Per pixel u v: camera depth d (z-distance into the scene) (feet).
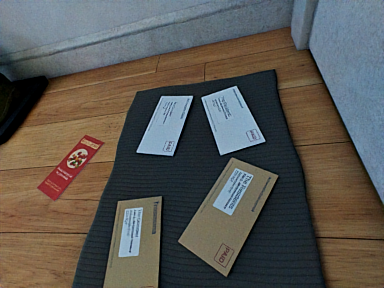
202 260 1.269
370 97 1.201
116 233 1.488
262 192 1.392
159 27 2.597
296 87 1.900
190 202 1.508
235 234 1.288
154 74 2.628
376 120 1.166
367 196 1.260
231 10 2.379
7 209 1.954
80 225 1.654
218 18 2.453
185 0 2.380
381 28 1.086
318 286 1.058
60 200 1.853
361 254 1.115
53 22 2.697
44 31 2.803
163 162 1.776
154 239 1.405
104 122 2.331
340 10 1.458
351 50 1.354
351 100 1.397
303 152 1.524
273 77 2.003
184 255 1.314
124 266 1.347
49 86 3.196
